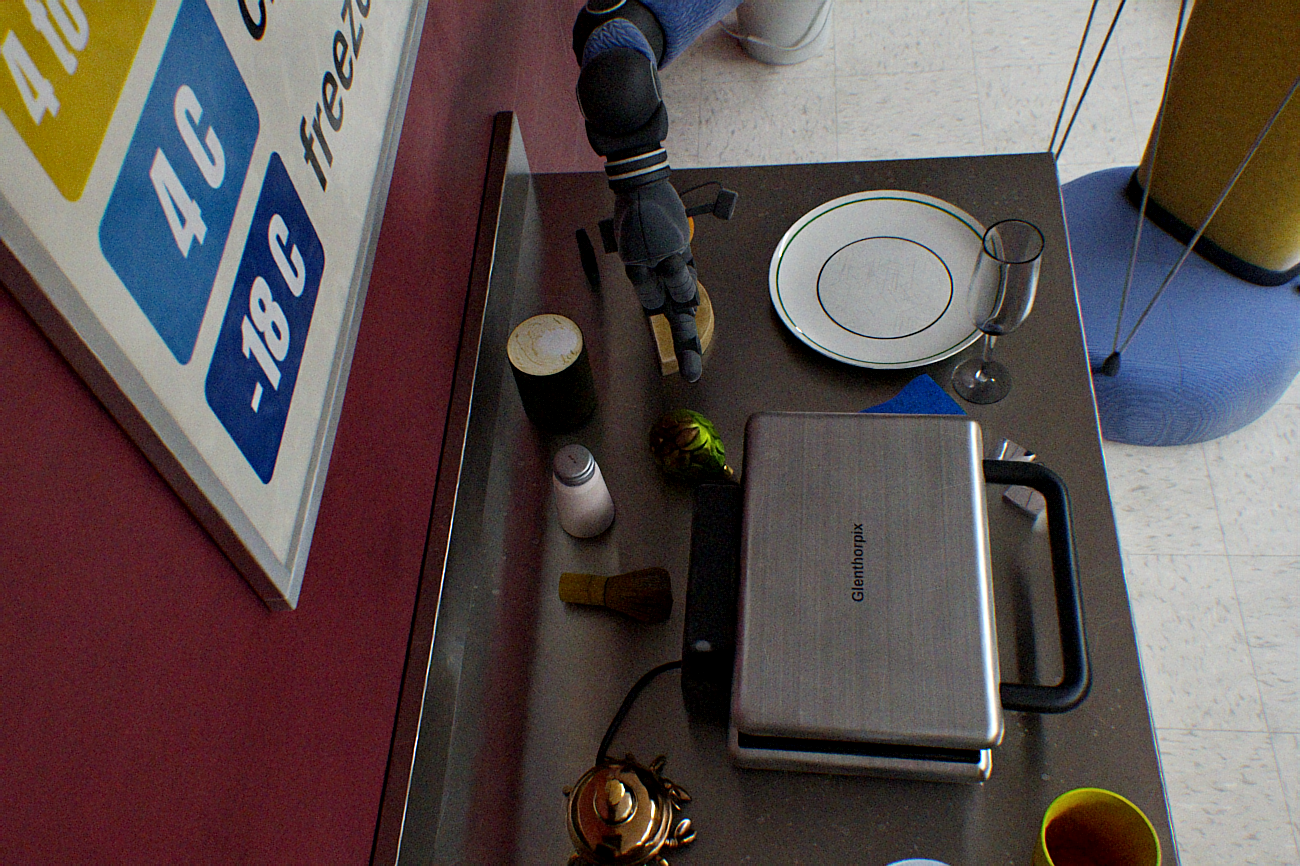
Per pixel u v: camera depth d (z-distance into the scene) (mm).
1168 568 2155
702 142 2826
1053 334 1332
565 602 1223
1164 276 2262
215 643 740
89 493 610
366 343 1005
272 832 822
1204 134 2127
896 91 2844
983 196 1446
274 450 796
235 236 744
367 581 1003
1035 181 1449
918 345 1330
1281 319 2187
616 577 1193
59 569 585
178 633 696
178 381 673
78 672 601
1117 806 959
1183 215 2268
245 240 758
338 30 922
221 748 749
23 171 543
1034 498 1216
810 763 1074
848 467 1127
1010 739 1106
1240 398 2184
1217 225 2216
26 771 562
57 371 585
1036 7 2938
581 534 1248
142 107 642
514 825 1111
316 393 867
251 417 762
